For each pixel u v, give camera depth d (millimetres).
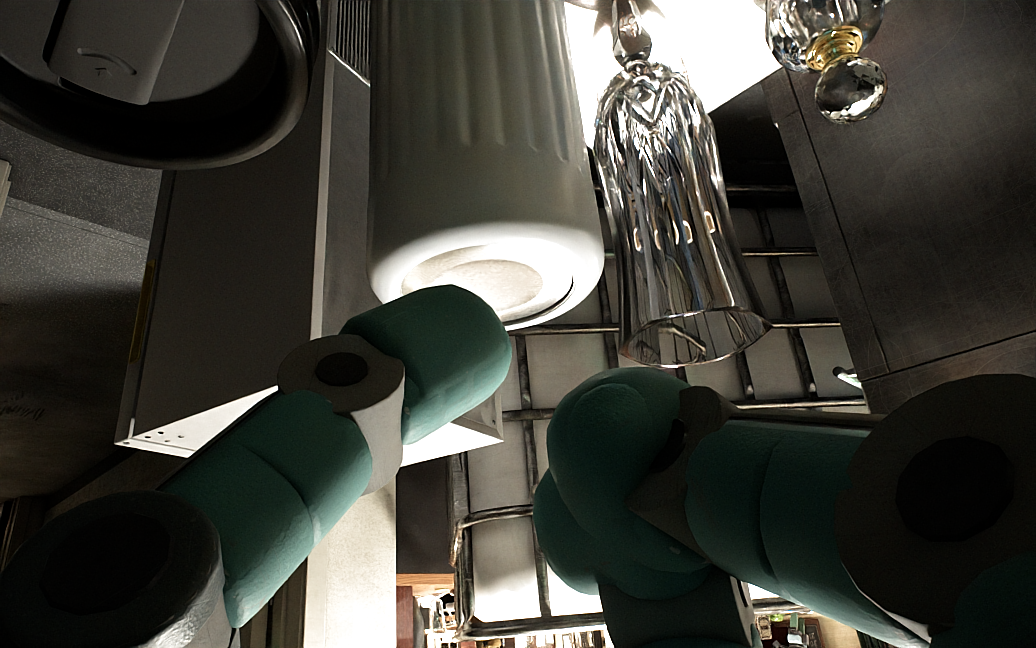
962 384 56
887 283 657
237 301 1046
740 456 75
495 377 125
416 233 172
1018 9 636
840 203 711
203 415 1012
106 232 2008
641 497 88
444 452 1315
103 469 4030
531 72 194
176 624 71
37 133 179
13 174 1748
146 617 70
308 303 950
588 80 404
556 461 98
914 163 668
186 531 78
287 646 1833
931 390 58
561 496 103
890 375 634
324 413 98
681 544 91
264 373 951
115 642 68
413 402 111
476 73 187
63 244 2045
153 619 70
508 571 1415
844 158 721
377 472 110
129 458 3750
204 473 86
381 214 182
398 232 175
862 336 661
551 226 174
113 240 2048
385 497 2160
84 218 1938
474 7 199
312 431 96
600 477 92
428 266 184
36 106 177
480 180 171
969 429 53
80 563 73
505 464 1497
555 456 98
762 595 1601
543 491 109
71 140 183
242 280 1058
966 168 633
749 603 103
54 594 70
